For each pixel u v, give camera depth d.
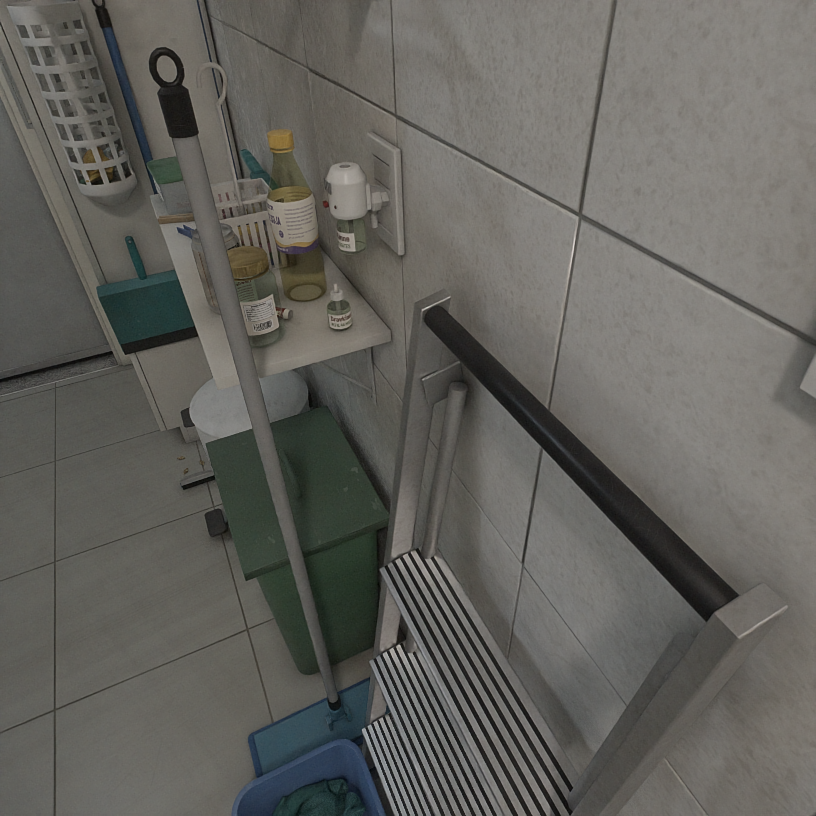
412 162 0.600
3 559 1.663
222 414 1.409
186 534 1.710
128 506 1.800
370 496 1.133
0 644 1.465
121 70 1.302
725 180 0.286
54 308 2.245
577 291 0.419
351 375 1.126
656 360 0.367
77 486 1.872
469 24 0.440
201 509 1.781
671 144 0.308
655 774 0.523
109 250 1.546
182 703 1.339
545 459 0.533
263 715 1.313
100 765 1.245
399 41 0.547
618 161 0.346
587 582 0.531
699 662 0.329
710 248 0.306
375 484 1.223
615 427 0.426
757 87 0.259
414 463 0.694
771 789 0.389
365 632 1.359
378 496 1.133
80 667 1.412
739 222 0.286
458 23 0.452
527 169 0.428
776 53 0.247
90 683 1.381
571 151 0.380
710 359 0.328
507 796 0.578
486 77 0.440
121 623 1.498
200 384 1.899
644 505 0.373
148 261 1.605
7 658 1.436
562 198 0.402
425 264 0.647
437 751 0.818
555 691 0.675
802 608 0.321
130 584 1.586
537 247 0.446
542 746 0.602
